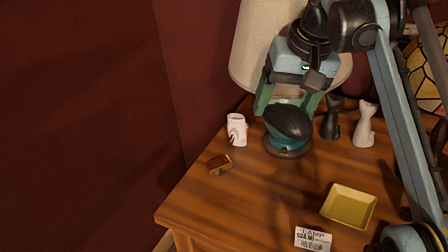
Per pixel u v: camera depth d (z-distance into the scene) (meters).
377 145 0.929
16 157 0.944
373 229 0.768
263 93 0.644
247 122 1.030
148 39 1.251
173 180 1.596
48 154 1.023
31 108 0.947
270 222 0.799
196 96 1.377
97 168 1.194
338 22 0.447
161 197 1.549
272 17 0.681
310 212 0.808
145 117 1.334
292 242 0.762
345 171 0.880
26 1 0.870
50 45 0.949
